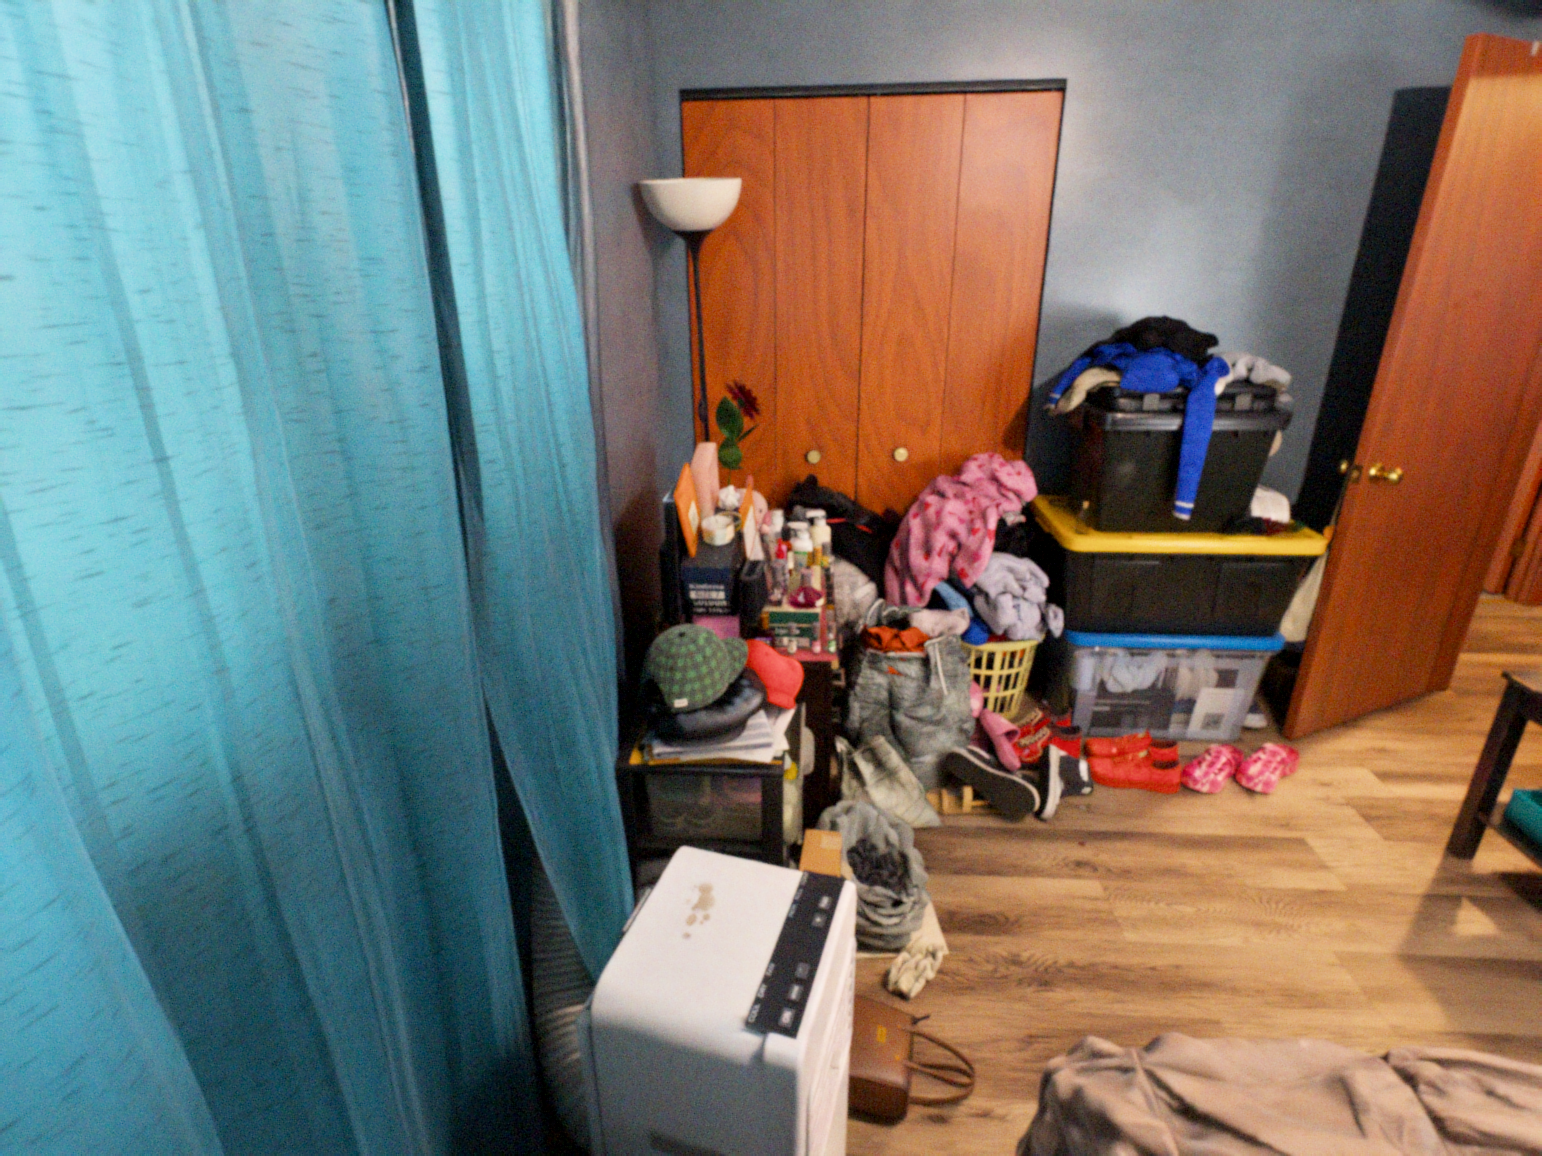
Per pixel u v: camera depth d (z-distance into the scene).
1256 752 2.477
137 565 0.517
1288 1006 1.705
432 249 0.890
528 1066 1.161
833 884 1.100
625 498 2.217
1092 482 2.455
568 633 1.191
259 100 0.635
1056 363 2.732
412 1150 0.887
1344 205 2.500
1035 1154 0.983
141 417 0.510
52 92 0.445
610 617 1.462
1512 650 3.275
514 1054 1.101
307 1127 0.711
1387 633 2.673
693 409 2.912
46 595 0.475
